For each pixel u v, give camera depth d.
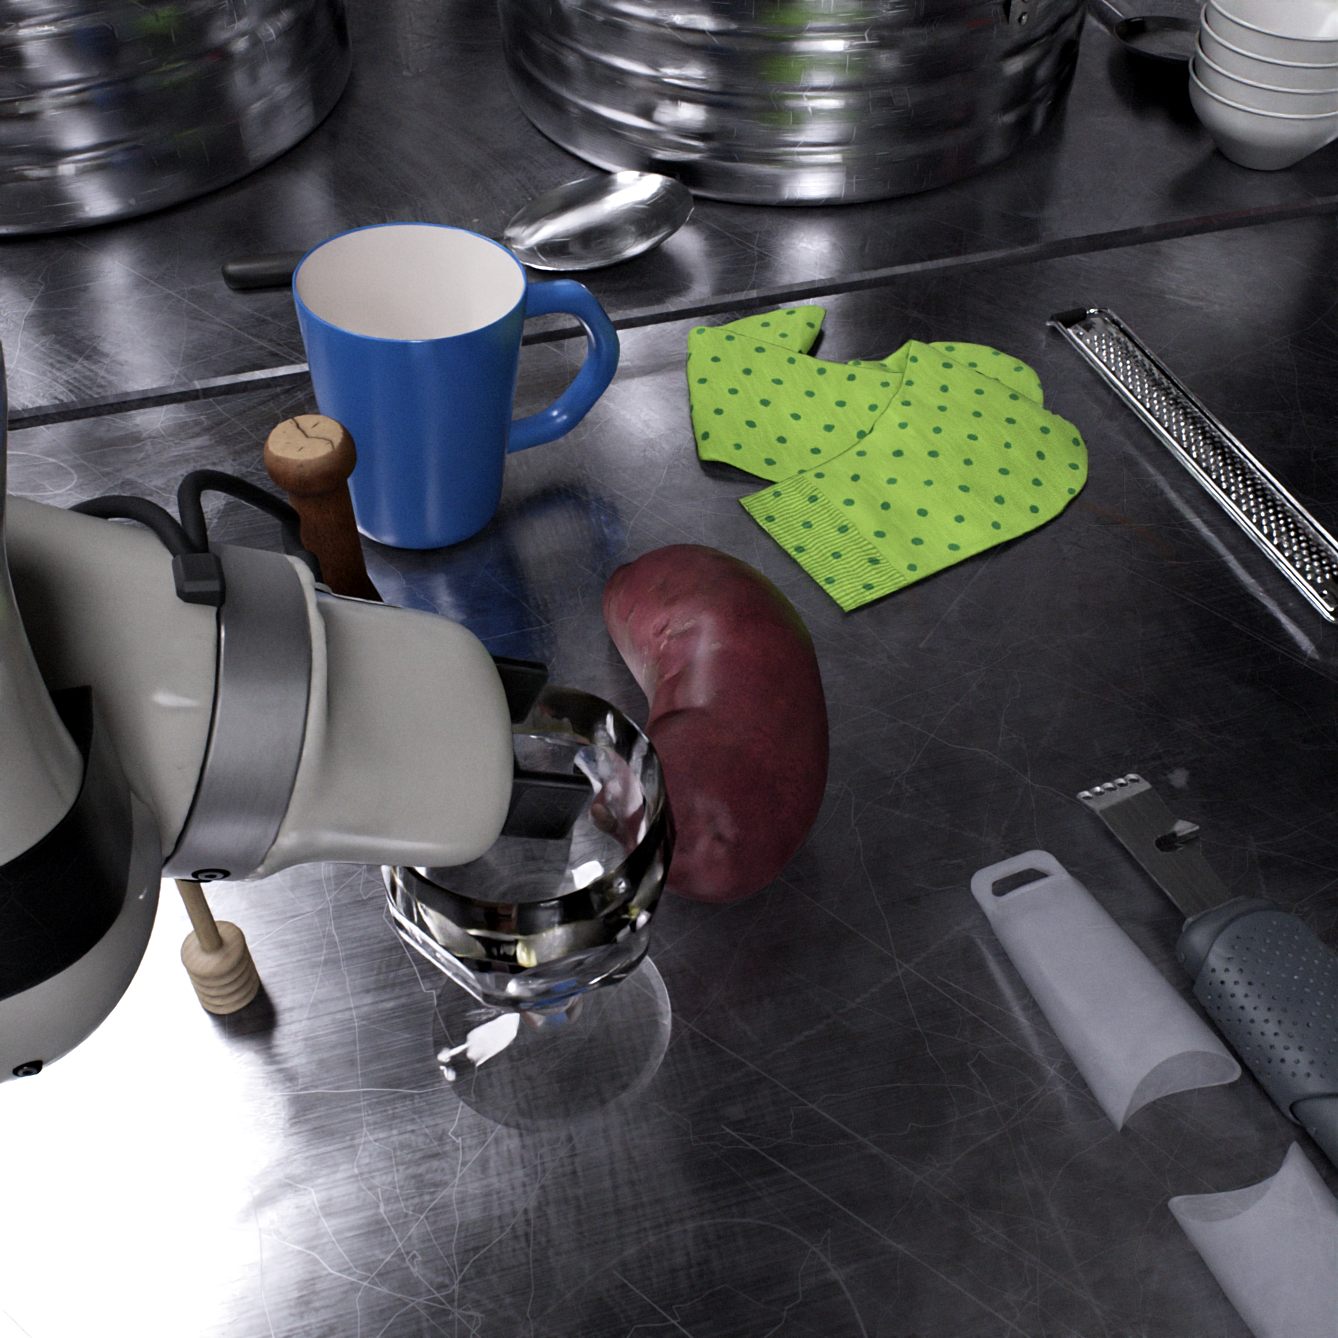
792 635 0.534
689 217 0.842
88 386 0.740
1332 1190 0.462
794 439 0.703
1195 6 1.019
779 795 0.502
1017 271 0.804
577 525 0.669
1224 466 0.674
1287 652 0.615
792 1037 0.499
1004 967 0.516
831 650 0.617
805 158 0.819
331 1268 0.448
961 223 0.836
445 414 0.598
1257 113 0.823
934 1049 0.495
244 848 0.340
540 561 0.654
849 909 0.532
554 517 0.673
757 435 0.701
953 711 0.594
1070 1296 0.441
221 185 0.855
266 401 0.731
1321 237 0.824
